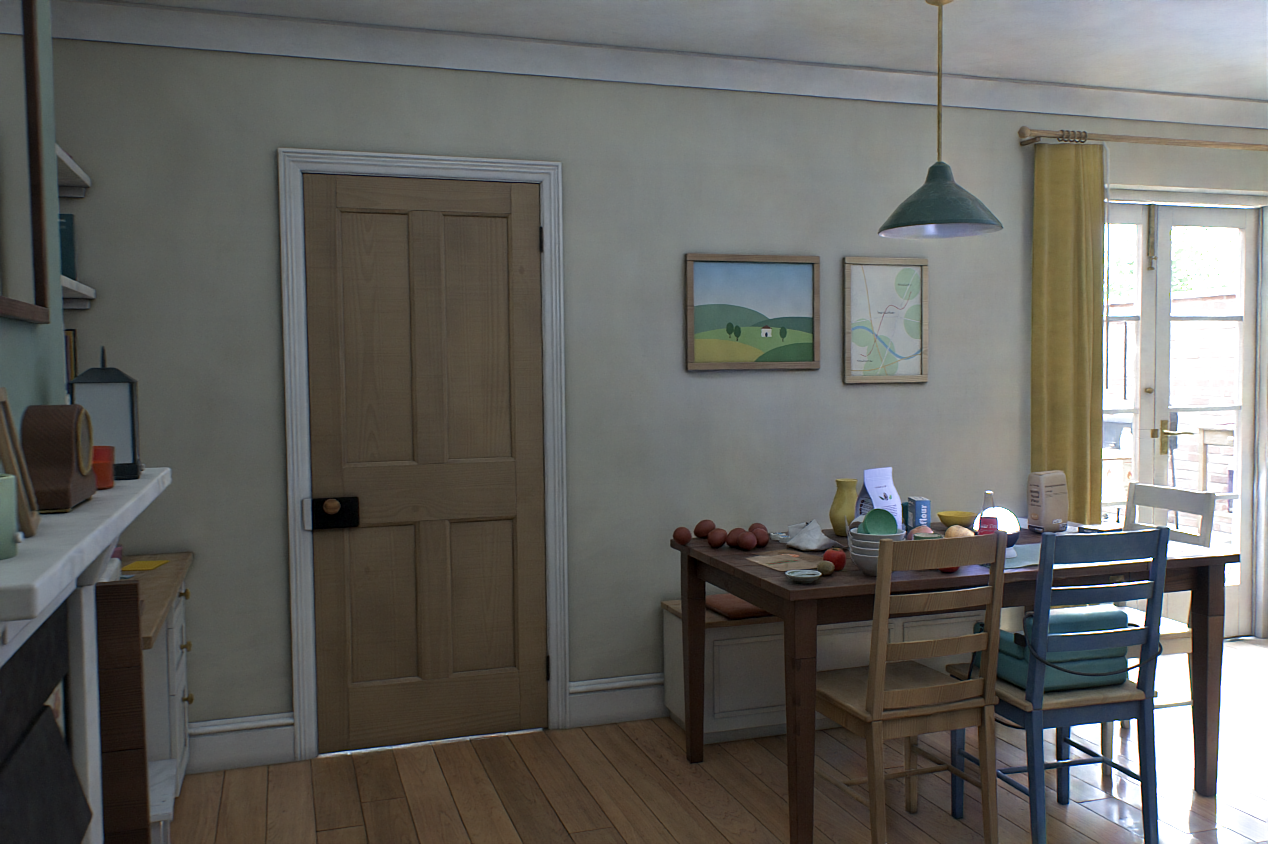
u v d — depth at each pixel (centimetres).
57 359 209.8
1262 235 509.4
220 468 357.0
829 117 420.9
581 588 397.9
